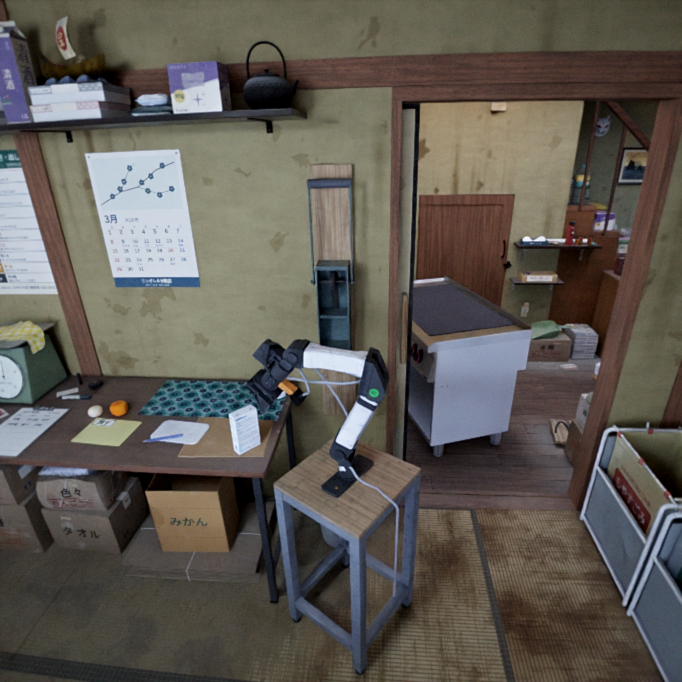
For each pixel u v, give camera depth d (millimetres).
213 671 1505
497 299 3761
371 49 1418
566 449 2506
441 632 1615
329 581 1825
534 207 3428
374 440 2068
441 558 1913
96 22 1447
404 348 1867
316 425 2061
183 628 1648
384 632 1622
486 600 1725
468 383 2355
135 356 1990
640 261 1621
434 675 1478
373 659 1534
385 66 1423
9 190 1714
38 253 1817
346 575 1849
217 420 1680
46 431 1632
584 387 3199
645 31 1328
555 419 2843
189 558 1860
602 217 3514
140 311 1892
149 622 1670
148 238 1749
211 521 1812
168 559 1856
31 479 1905
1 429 1640
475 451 2574
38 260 1830
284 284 1784
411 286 1808
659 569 1474
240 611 1709
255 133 1556
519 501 2200
